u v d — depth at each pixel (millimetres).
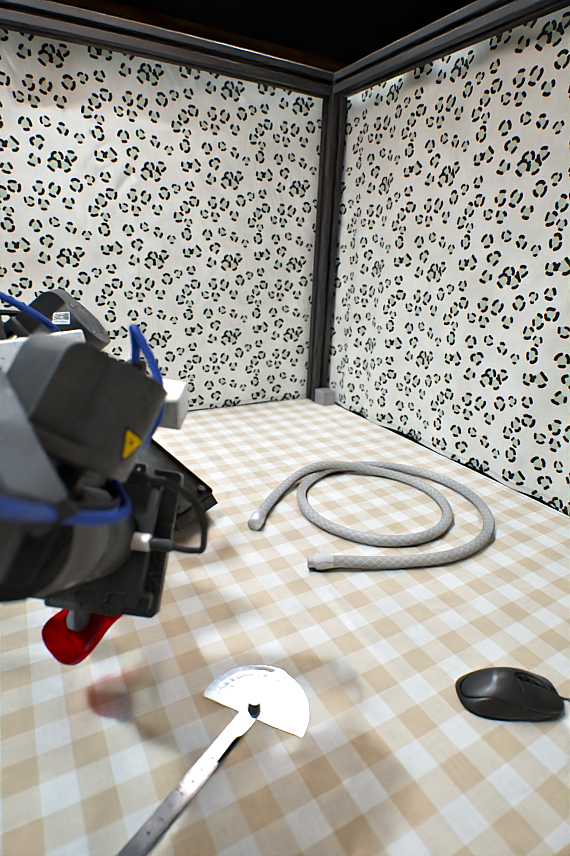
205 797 312
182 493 267
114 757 335
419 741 357
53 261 884
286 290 1137
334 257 1116
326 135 1037
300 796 316
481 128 749
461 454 878
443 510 681
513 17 638
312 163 1063
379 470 800
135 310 982
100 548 243
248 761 337
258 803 310
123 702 378
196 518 655
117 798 308
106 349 975
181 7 1709
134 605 299
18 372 211
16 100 780
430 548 608
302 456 878
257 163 1008
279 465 836
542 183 680
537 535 647
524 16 639
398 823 301
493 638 462
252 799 312
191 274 1017
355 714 377
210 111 931
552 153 660
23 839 282
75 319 420
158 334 1023
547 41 641
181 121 912
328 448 921
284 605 496
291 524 651
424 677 414
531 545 623
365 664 426
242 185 1005
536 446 742
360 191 1029
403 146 897
